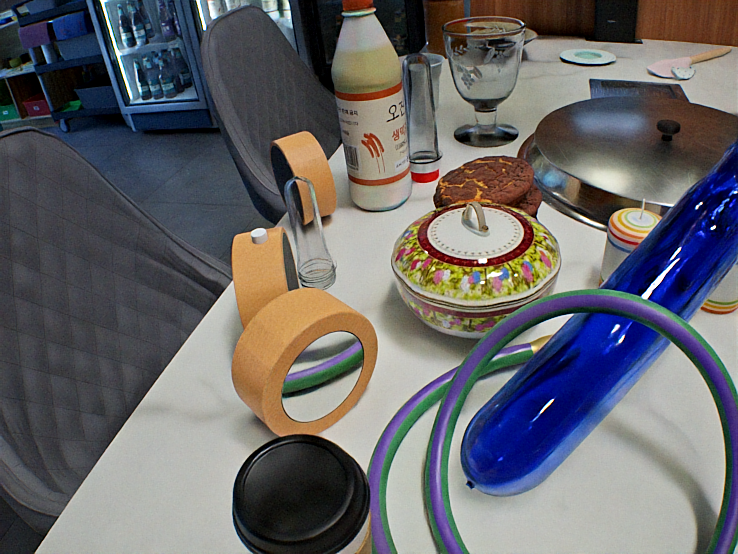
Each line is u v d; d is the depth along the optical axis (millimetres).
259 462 251
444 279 399
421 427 385
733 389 279
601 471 335
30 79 3825
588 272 499
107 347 736
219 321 508
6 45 3788
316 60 2562
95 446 701
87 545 331
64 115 3403
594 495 323
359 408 406
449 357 437
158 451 392
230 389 437
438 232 434
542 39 1188
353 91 545
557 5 1168
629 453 342
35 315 634
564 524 310
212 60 988
